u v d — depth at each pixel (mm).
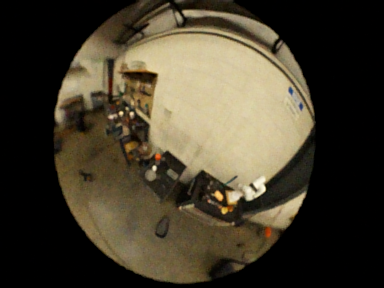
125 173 1217
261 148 551
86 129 1144
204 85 675
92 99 1426
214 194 711
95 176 725
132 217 683
